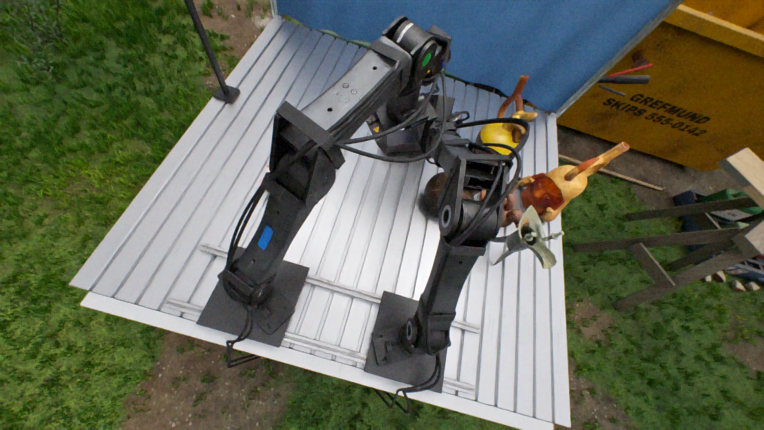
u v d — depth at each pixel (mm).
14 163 1430
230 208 720
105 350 1192
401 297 681
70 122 1544
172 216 685
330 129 312
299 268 665
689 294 1898
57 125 1513
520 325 736
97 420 1099
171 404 1165
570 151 2268
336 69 999
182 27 2038
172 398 1174
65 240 1339
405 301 679
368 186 838
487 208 410
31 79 1649
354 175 845
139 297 608
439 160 521
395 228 784
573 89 1024
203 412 1174
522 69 1019
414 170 879
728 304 1924
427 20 951
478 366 682
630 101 1909
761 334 1872
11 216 1321
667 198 2253
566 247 1868
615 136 2230
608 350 1604
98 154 1540
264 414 1209
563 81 1008
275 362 1294
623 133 2182
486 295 752
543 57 955
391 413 1297
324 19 1039
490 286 765
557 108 1117
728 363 1735
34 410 1083
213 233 686
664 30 1475
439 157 523
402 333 622
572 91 1033
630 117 2029
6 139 1481
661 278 1458
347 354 617
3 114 1513
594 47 894
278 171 365
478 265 785
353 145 875
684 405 1572
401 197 829
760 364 1775
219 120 822
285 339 604
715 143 2059
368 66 366
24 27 1629
